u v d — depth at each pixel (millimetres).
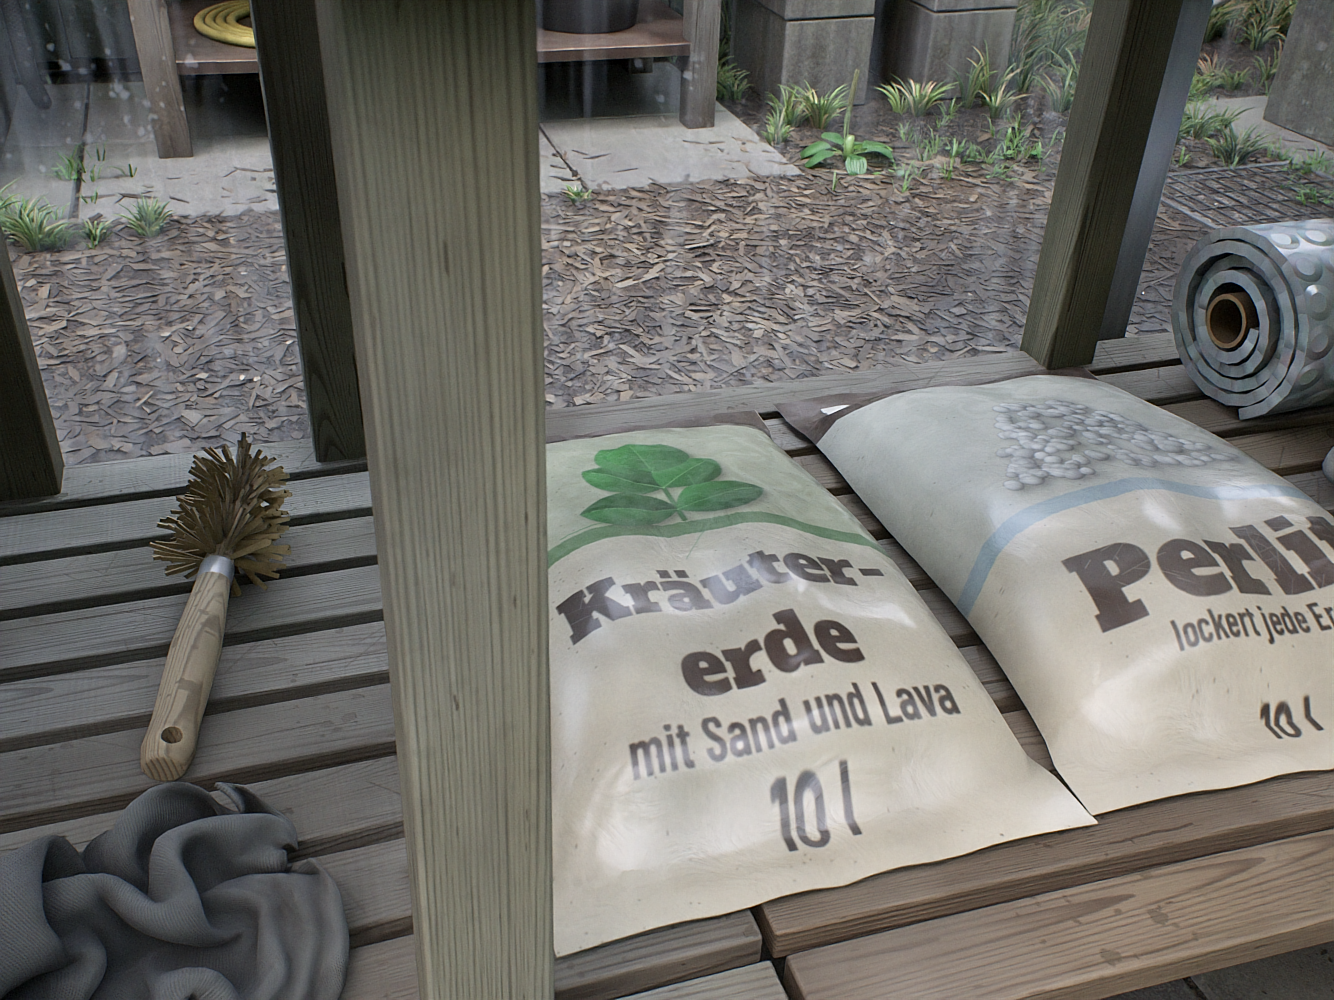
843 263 2008
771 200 2236
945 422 883
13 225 1941
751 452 853
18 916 532
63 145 2347
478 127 296
